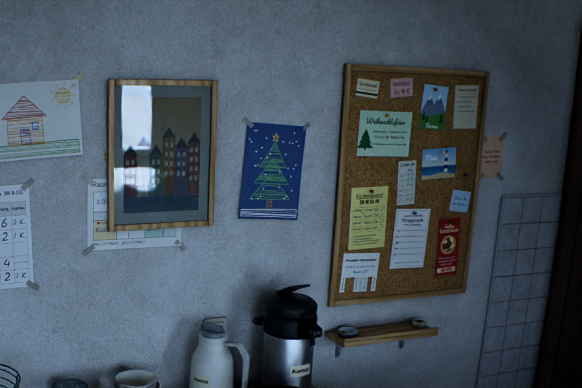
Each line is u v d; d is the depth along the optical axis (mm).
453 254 2766
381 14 2410
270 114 2373
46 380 2358
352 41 2401
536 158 2802
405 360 2839
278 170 2434
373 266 2655
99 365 2407
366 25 2402
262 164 2408
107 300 2356
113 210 2266
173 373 2507
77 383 2275
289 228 2509
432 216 2687
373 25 2411
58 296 2297
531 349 3059
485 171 2731
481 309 2907
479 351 2965
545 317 3029
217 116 2314
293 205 2481
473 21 2539
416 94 2526
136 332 2420
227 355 2330
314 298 2618
